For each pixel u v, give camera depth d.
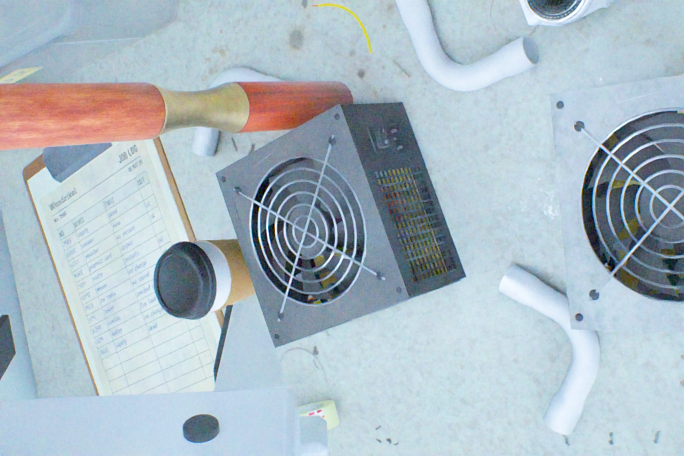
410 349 0.797
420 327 0.788
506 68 0.692
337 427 0.854
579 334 0.683
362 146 0.709
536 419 0.734
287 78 0.842
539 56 0.696
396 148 0.742
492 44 0.720
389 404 0.816
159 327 0.973
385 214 0.702
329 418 0.820
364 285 0.710
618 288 0.594
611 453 0.701
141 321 0.989
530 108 0.708
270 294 0.768
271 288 0.766
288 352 0.878
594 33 0.672
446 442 0.786
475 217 0.746
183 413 0.163
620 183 0.663
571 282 0.612
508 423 0.749
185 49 0.912
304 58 0.828
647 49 0.651
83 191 1.021
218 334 0.924
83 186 1.020
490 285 0.745
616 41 0.663
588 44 0.676
